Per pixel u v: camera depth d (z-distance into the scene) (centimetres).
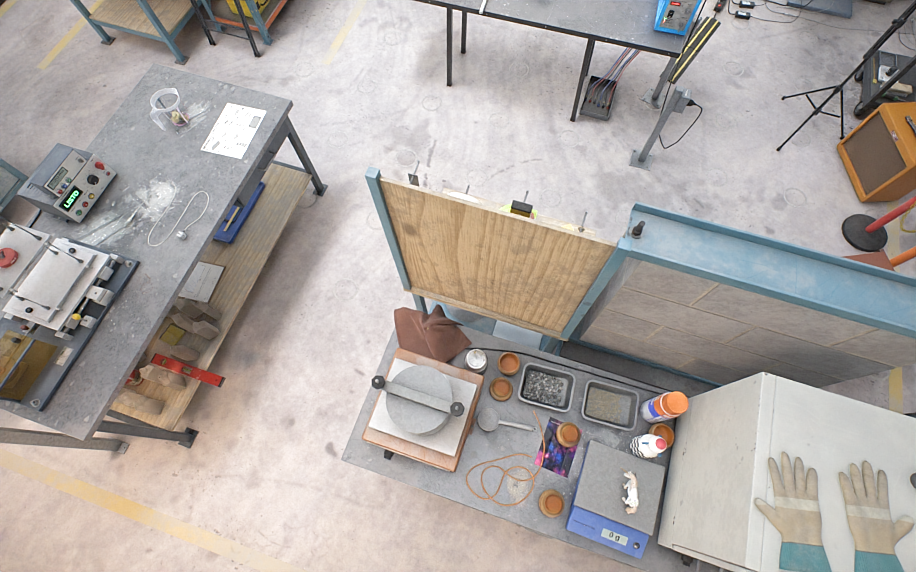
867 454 118.5
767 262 124.7
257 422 250.4
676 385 196.5
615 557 158.6
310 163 280.5
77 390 181.7
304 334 268.9
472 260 145.0
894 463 117.7
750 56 351.1
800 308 122.8
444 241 139.3
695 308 141.8
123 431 198.4
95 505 235.1
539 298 155.1
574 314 154.8
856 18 366.4
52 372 182.4
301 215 298.8
